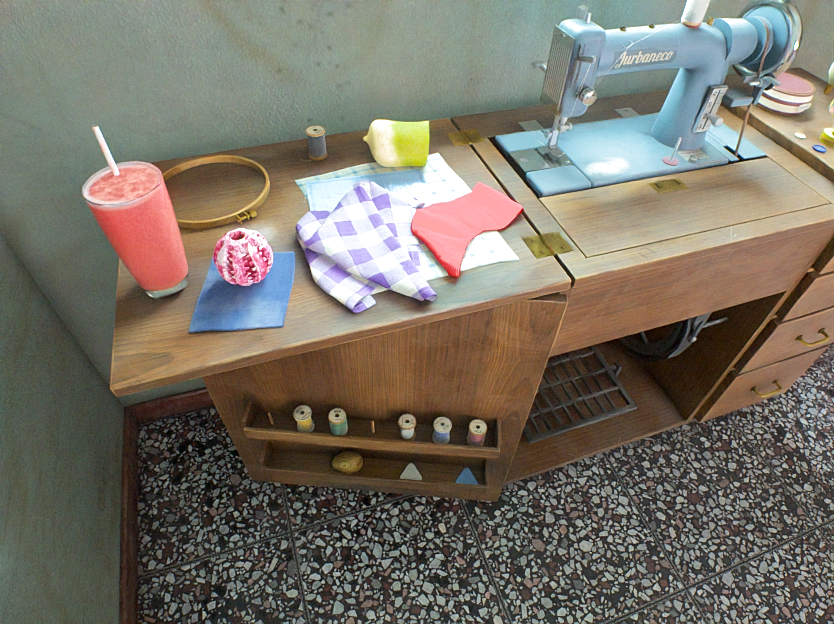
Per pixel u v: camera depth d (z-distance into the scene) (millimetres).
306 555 1148
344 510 1220
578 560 1156
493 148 885
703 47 761
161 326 601
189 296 634
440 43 909
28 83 743
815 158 874
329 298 638
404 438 903
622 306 804
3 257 876
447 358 782
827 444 1366
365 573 1127
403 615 1072
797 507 1246
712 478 1296
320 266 659
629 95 1045
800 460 1333
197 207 754
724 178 848
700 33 755
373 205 720
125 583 1034
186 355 574
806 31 1150
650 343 1238
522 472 1214
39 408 886
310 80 882
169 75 803
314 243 665
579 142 895
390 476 1019
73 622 821
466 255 697
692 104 841
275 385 873
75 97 779
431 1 852
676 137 883
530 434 1202
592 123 943
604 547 1176
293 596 1090
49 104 773
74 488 943
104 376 1214
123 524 1111
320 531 1185
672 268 773
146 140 862
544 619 1073
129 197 523
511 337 736
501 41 942
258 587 1099
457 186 805
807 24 1136
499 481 1079
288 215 746
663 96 1048
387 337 756
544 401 1348
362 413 918
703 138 891
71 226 925
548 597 1103
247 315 614
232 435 1019
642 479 1291
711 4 1023
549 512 1229
